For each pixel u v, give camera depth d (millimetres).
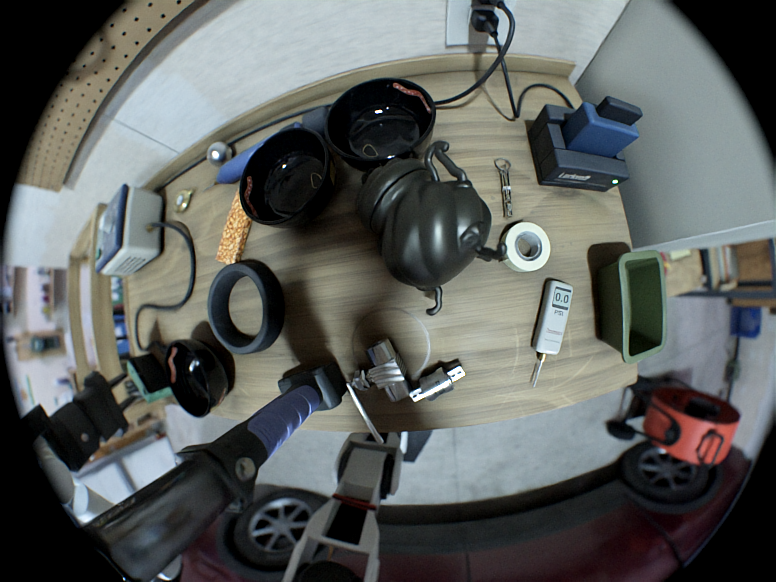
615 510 563
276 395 270
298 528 932
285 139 216
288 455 1255
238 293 277
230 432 122
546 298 216
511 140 230
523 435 1064
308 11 128
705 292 508
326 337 260
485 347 236
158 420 1348
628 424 879
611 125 127
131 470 891
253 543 698
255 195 232
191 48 111
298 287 264
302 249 264
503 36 171
